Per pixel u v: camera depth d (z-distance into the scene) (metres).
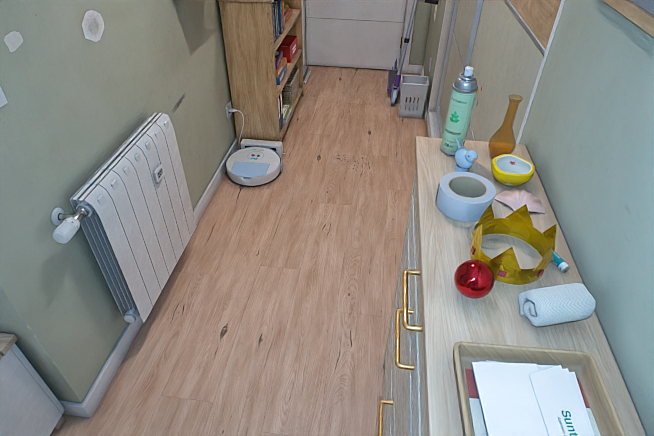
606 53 0.704
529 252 0.759
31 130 1.144
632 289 0.580
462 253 0.755
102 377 1.554
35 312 1.218
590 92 0.747
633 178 0.601
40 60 1.151
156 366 1.662
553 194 0.862
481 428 0.519
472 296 0.654
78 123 1.324
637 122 0.603
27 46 1.104
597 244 0.680
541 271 0.690
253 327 1.805
